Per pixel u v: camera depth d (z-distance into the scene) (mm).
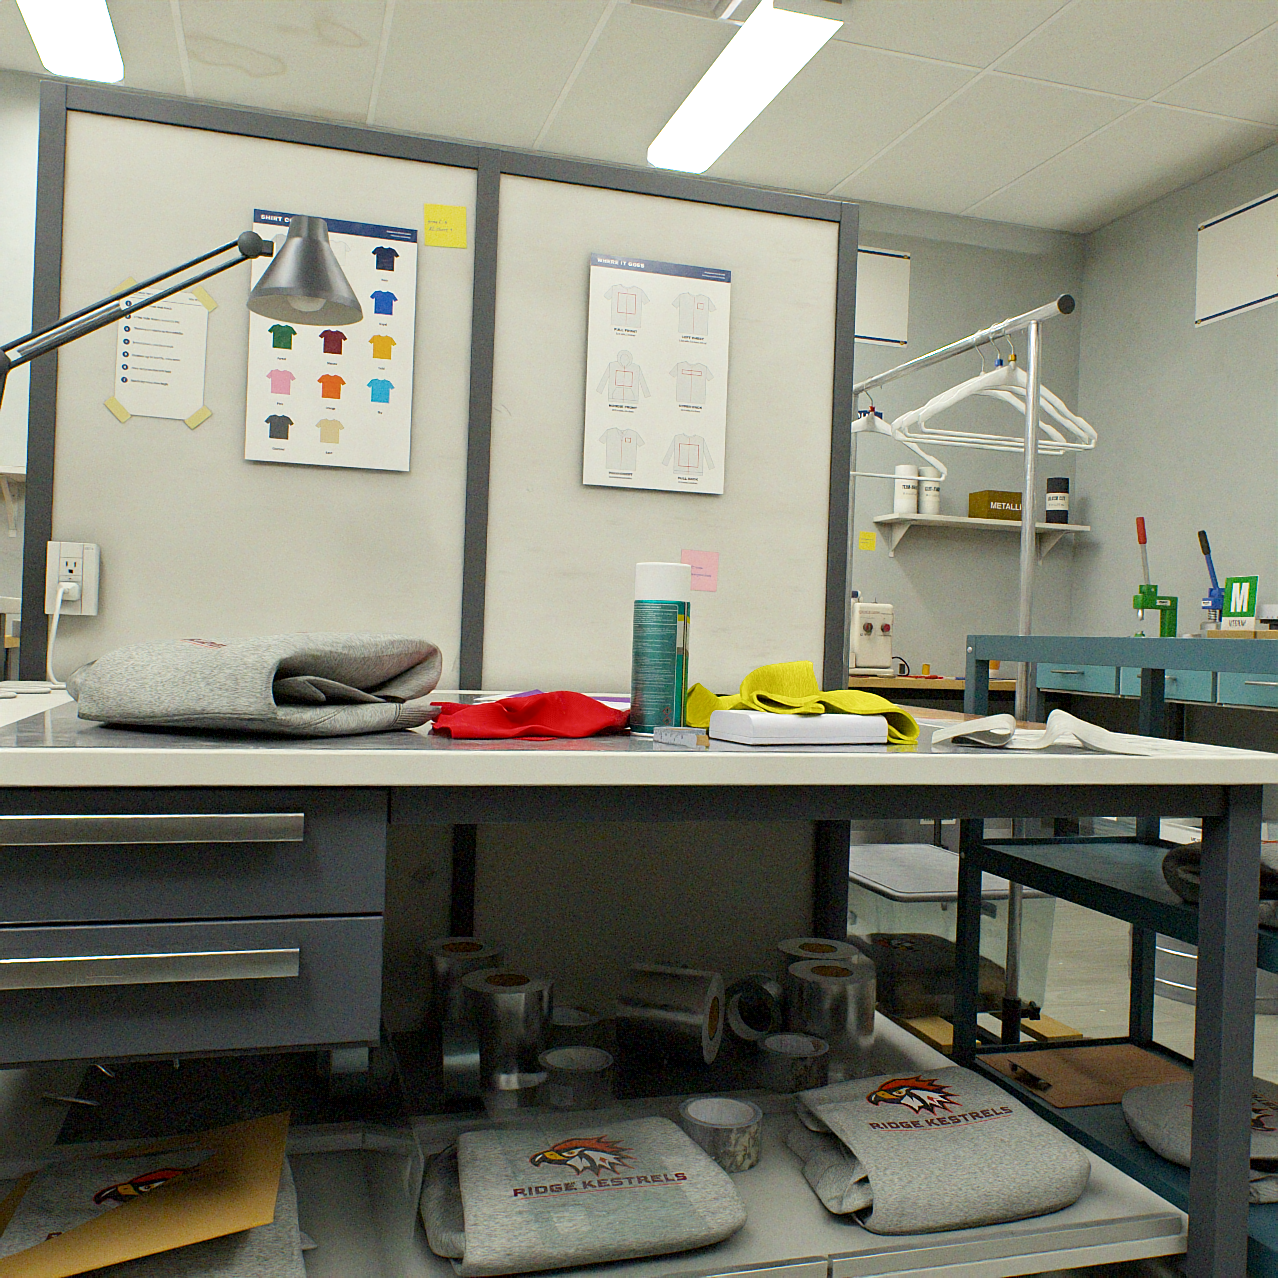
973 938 2037
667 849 2310
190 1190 1234
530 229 2223
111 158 2016
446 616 2184
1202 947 1377
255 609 2089
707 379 2312
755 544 2357
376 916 1075
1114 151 4381
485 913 2210
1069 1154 1443
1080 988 3106
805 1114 1608
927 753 1220
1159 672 2141
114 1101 1659
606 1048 1942
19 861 990
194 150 2054
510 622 2218
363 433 2127
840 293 2396
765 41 3534
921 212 5052
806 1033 1879
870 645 4493
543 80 3979
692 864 2325
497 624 2212
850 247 2401
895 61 3765
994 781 1221
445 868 2188
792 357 2377
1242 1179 1352
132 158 2026
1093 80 3843
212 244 2064
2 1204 1294
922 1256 1293
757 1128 1529
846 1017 1864
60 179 1986
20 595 4077
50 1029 998
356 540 2137
